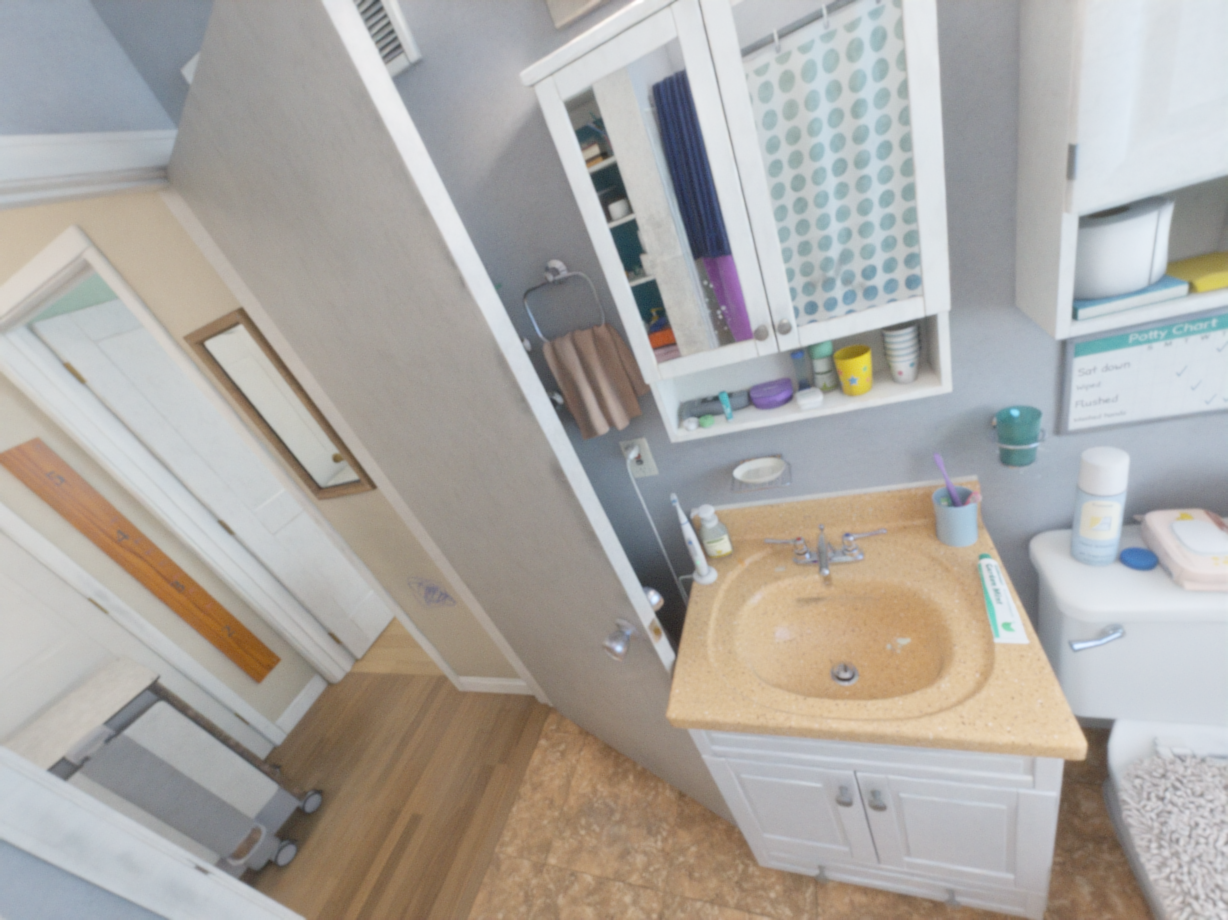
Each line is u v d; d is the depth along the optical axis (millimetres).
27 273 1452
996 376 904
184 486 2193
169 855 870
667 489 1272
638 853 1471
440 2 812
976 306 849
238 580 2317
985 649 833
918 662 963
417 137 582
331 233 774
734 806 1102
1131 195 585
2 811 716
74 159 900
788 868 1216
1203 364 803
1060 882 1115
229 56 655
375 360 967
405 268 708
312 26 533
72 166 896
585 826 1590
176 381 2182
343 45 523
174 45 970
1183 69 519
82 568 1926
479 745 1997
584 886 1452
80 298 2043
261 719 2376
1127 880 1082
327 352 1097
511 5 788
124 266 1349
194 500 2212
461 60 851
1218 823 806
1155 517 896
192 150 892
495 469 937
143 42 984
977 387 924
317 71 571
